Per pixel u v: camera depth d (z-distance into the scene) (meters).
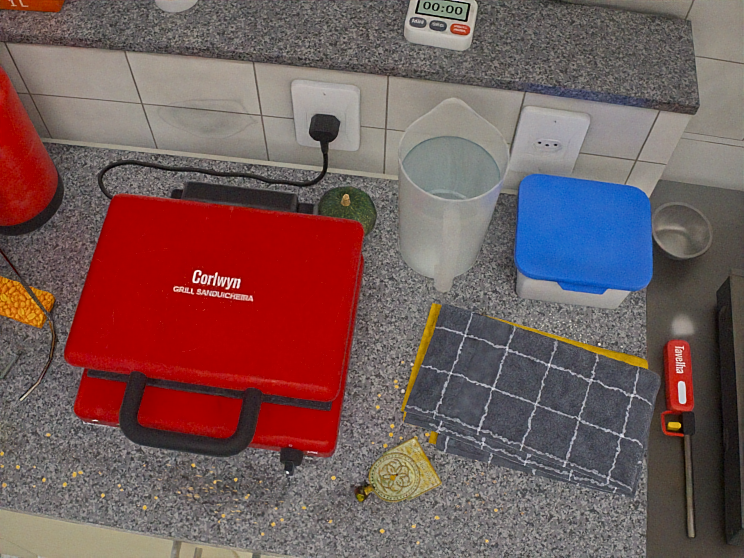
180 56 0.935
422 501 0.904
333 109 0.975
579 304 1.008
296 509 0.898
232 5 0.938
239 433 0.818
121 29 0.920
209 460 0.921
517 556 0.878
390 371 0.973
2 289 0.991
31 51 0.954
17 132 0.926
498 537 0.887
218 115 1.025
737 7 0.928
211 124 1.043
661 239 1.174
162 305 0.875
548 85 0.892
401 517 0.896
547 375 0.940
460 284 1.026
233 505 0.899
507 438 0.907
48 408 0.944
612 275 0.929
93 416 0.895
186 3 0.923
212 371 0.844
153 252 0.904
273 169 1.099
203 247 0.908
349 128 1.003
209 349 0.853
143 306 0.874
